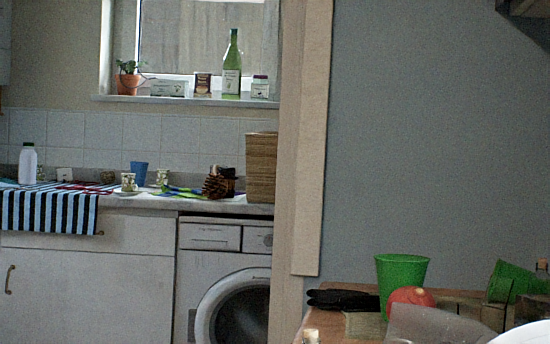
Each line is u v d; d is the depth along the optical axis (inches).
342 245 83.28
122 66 174.89
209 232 150.21
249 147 149.26
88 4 173.23
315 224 82.83
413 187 82.40
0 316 153.89
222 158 172.33
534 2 70.82
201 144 172.53
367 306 70.91
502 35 80.92
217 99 171.28
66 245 152.14
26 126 175.37
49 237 152.33
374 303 71.19
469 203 82.03
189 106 172.64
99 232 150.56
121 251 151.36
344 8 82.02
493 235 82.01
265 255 149.76
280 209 88.57
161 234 150.59
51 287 152.80
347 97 82.46
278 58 177.69
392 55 81.88
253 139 148.87
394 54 81.86
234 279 148.65
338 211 83.13
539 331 31.48
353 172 82.80
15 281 153.30
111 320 152.20
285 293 85.93
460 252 82.36
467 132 81.68
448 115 81.75
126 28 179.15
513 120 81.26
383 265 66.73
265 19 176.61
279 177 88.40
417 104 81.94
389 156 82.43
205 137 172.39
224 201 149.80
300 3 84.22
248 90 177.71
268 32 174.80
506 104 81.24
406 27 81.63
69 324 152.89
